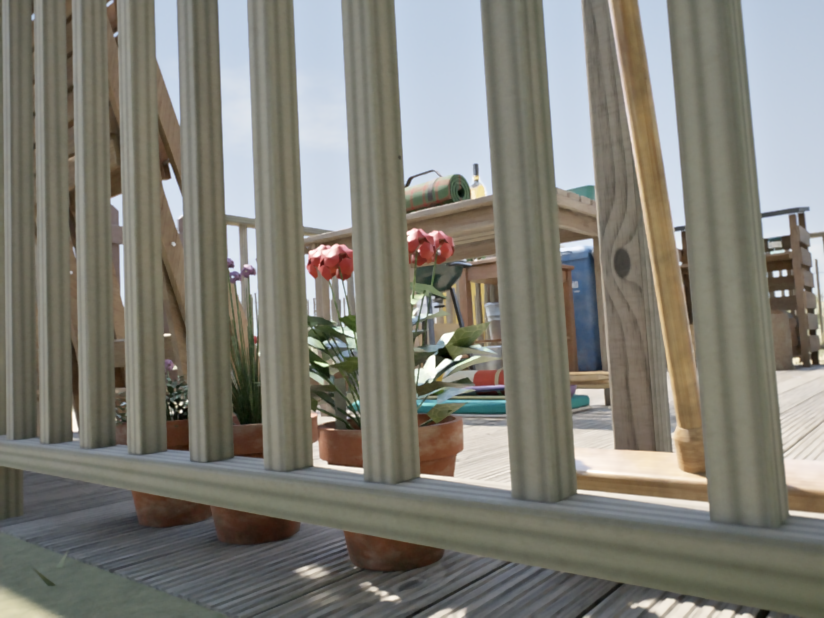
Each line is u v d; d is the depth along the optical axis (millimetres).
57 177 914
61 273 907
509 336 418
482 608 583
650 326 763
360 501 481
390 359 488
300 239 594
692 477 580
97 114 838
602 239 787
